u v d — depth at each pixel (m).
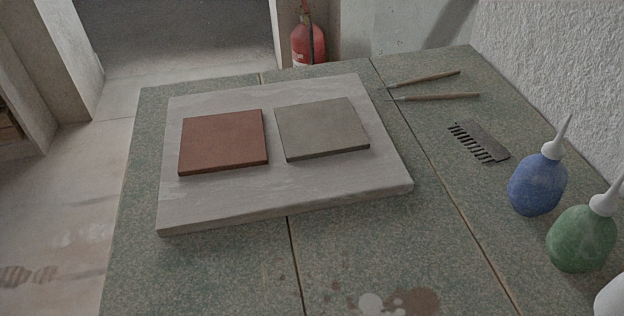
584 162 0.531
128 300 0.405
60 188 1.760
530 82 0.626
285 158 0.523
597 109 0.509
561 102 0.569
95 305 1.365
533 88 0.621
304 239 0.454
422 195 0.496
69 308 1.358
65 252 1.521
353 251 0.441
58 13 1.897
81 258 1.500
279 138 0.552
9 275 1.451
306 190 0.482
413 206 0.484
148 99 0.657
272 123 0.576
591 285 0.405
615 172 0.497
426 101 0.636
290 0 1.912
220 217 0.456
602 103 0.500
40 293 1.399
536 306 0.391
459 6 2.122
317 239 0.453
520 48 0.636
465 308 0.392
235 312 0.394
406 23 2.122
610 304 0.342
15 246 1.543
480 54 0.748
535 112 0.610
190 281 0.419
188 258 0.439
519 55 0.641
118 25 2.921
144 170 0.539
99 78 2.293
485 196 0.493
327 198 0.475
